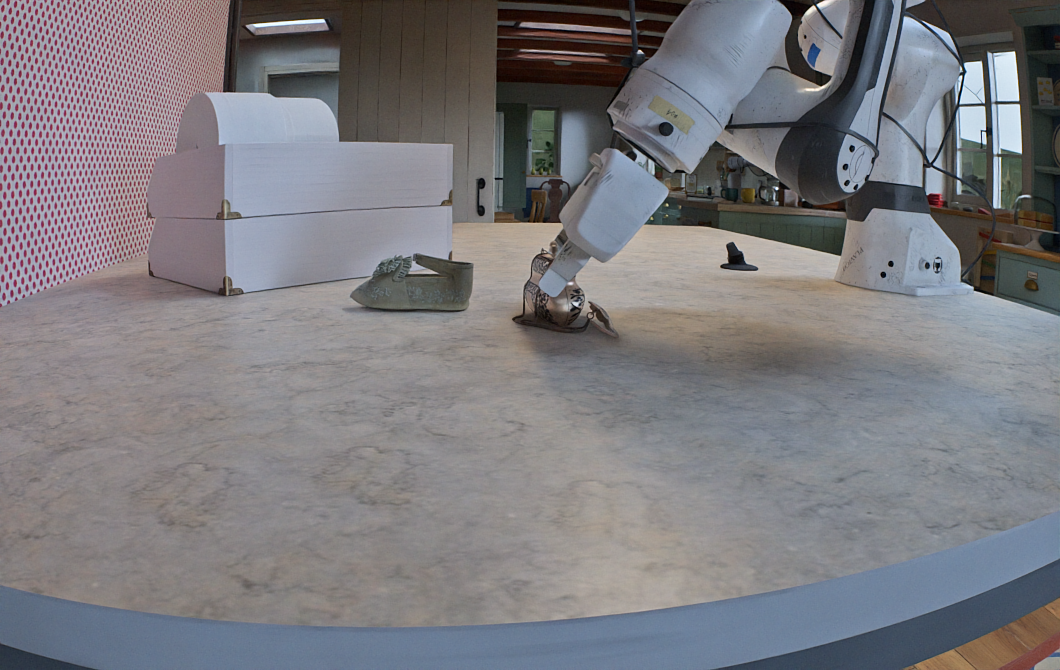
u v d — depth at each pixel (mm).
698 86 544
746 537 241
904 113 815
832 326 618
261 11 3679
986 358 498
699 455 321
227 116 759
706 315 659
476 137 3581
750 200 4477
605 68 8533
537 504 272
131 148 1096
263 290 770
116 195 1045
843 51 530
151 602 183
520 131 9059
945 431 337
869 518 248
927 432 338
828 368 472
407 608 198
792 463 307
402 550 233
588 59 7796
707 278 910
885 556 218
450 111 3604
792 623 209
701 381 441
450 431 350
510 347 524
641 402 400
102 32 891
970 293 864
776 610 207
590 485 290
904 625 233
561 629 196
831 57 828
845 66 529
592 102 10122
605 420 369
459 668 194
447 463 310
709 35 535
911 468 292
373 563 223
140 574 197
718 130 570
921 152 828
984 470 281
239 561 216
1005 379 434
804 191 570
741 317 652
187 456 300
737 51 535
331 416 366
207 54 1507
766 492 278
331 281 836
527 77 9698
